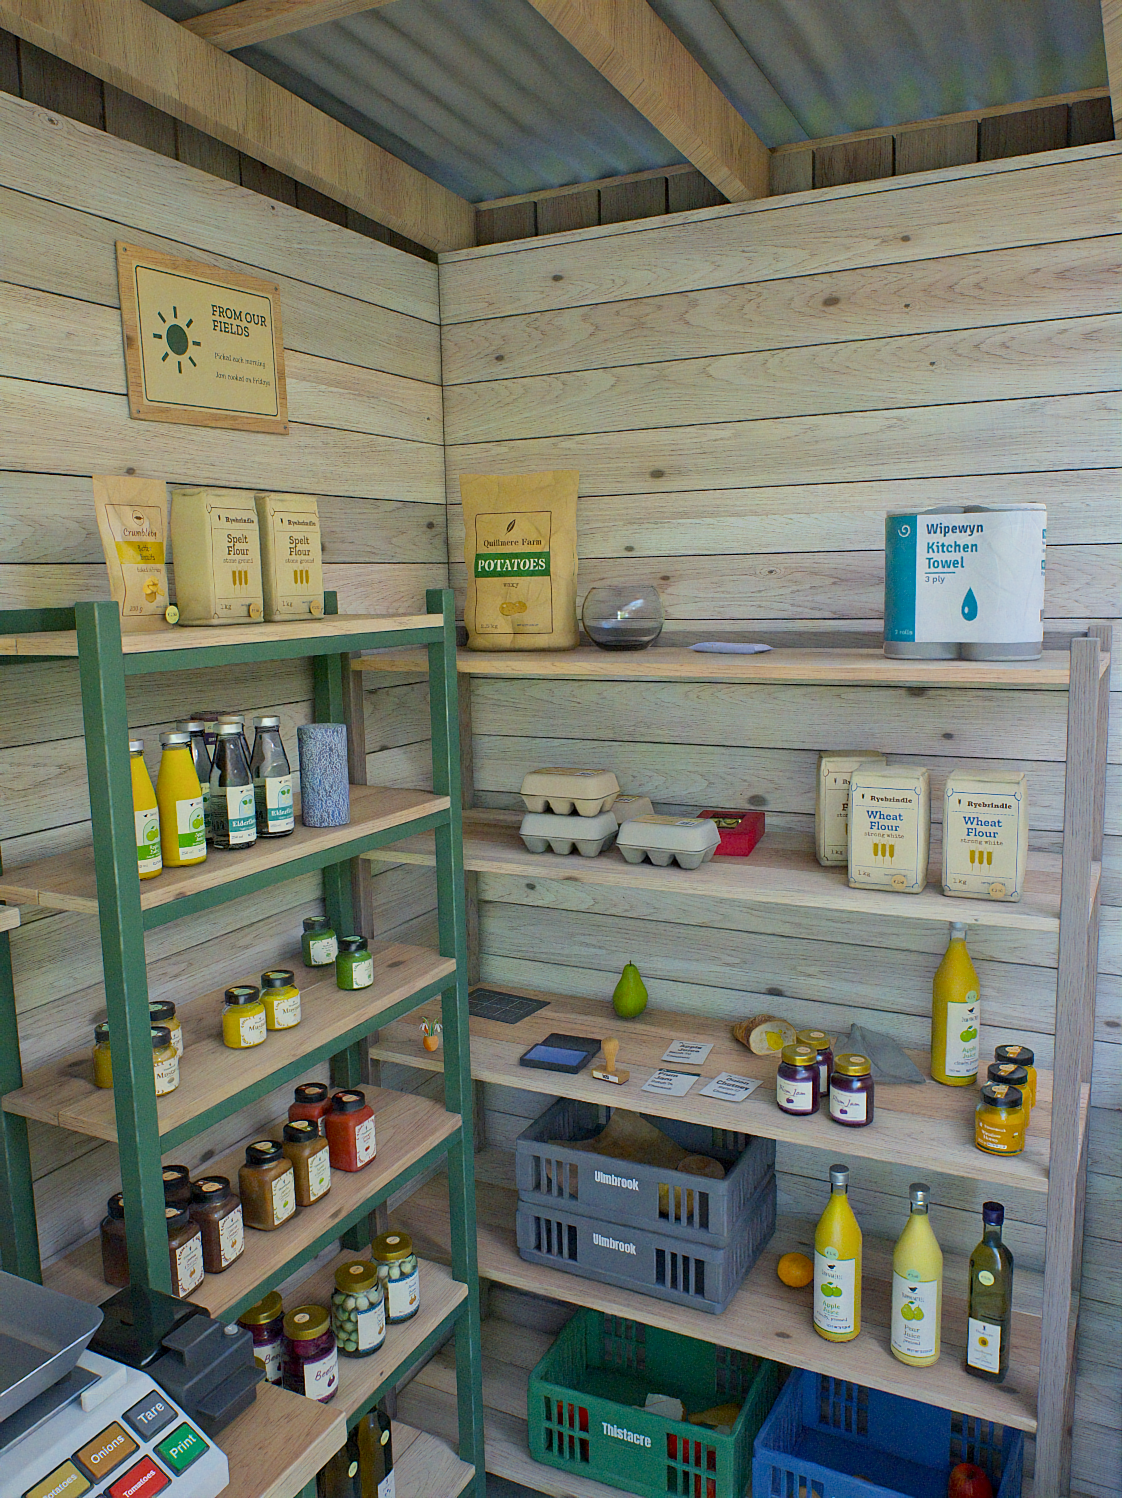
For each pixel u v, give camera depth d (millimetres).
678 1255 2000
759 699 2190
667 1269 2014
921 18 1747
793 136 2183
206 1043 1653
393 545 2282
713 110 1866
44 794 1592
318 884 2124
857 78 1961
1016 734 1992
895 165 2049
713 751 2245
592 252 2220
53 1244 1635
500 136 2163
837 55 1874
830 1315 1895
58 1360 1096
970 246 1921
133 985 1368
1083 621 1920
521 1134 2135
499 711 2449
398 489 2288
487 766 2481
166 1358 1191
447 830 1975
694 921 2311
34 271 1539
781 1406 2095
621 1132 2341
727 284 2112
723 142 1913
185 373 1772
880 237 1982
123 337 1671
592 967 2431
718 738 2237
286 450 1995
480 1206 2348
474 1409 2125
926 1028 2130
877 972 2157
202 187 1795
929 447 1993
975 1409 1750
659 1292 2023
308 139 1942
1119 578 1887
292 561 1698
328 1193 1785
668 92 1703
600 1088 1994
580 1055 2098
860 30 1773
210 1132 1904
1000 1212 1774
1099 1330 2060
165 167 1728
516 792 2459
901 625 1771
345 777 1744
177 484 1781
